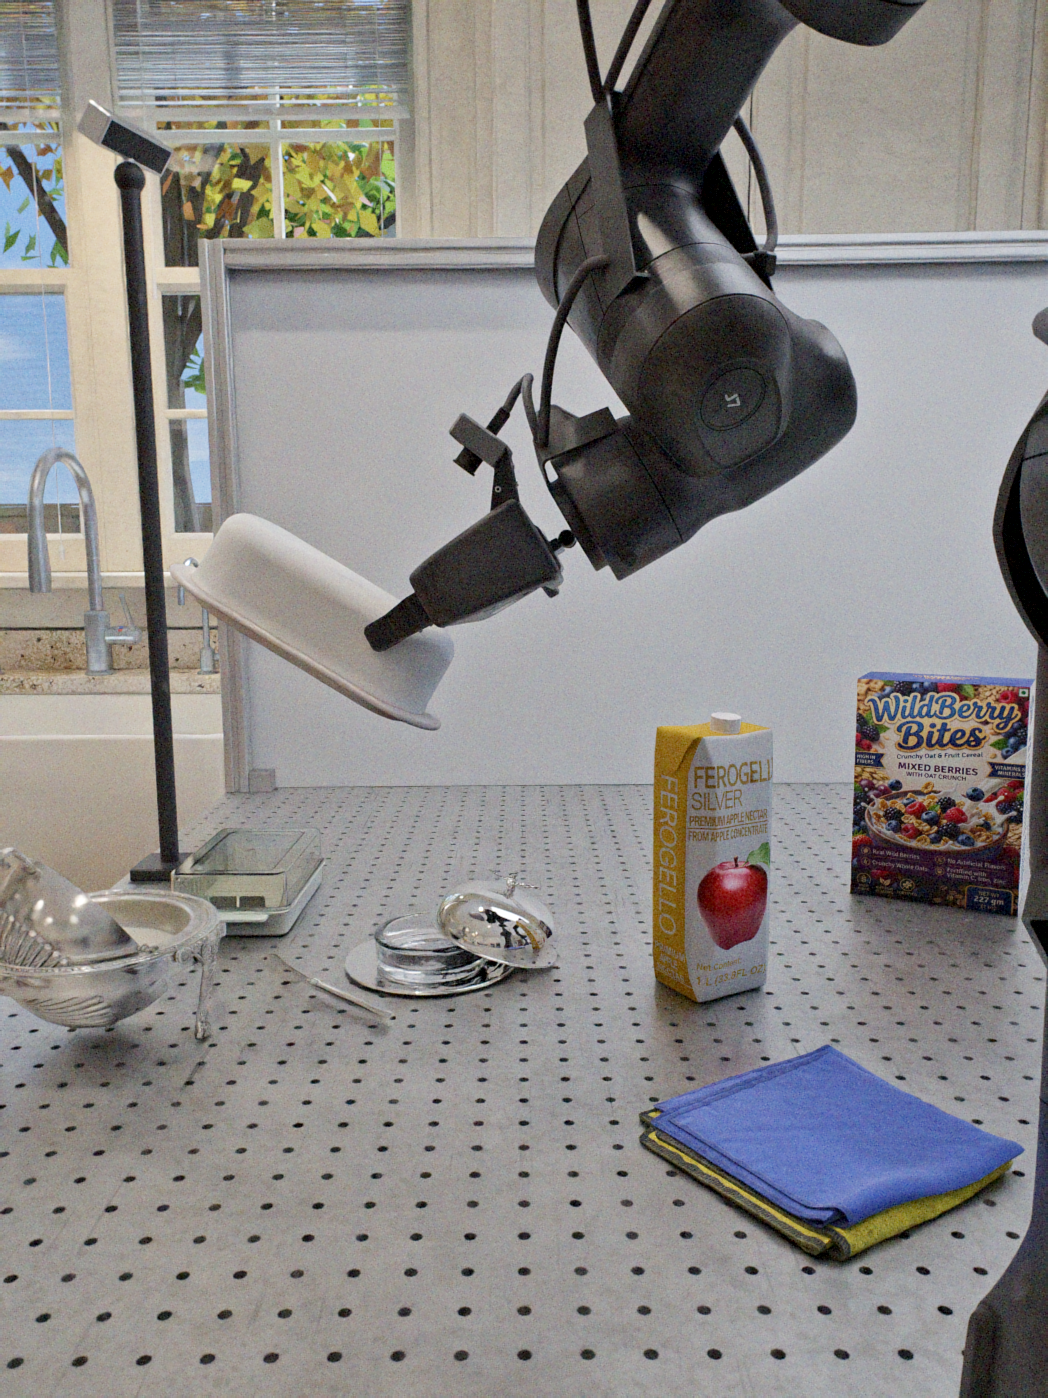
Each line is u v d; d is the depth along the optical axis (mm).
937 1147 565
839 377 626
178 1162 578
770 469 646
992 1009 758
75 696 2088
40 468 1878
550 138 1764
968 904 960
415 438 1402
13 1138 605
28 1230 524
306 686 1448
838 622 1436
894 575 1427
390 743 1459
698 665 1444
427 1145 592
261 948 882
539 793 1420
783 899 992
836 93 1745
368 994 790
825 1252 501
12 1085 664
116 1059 695
